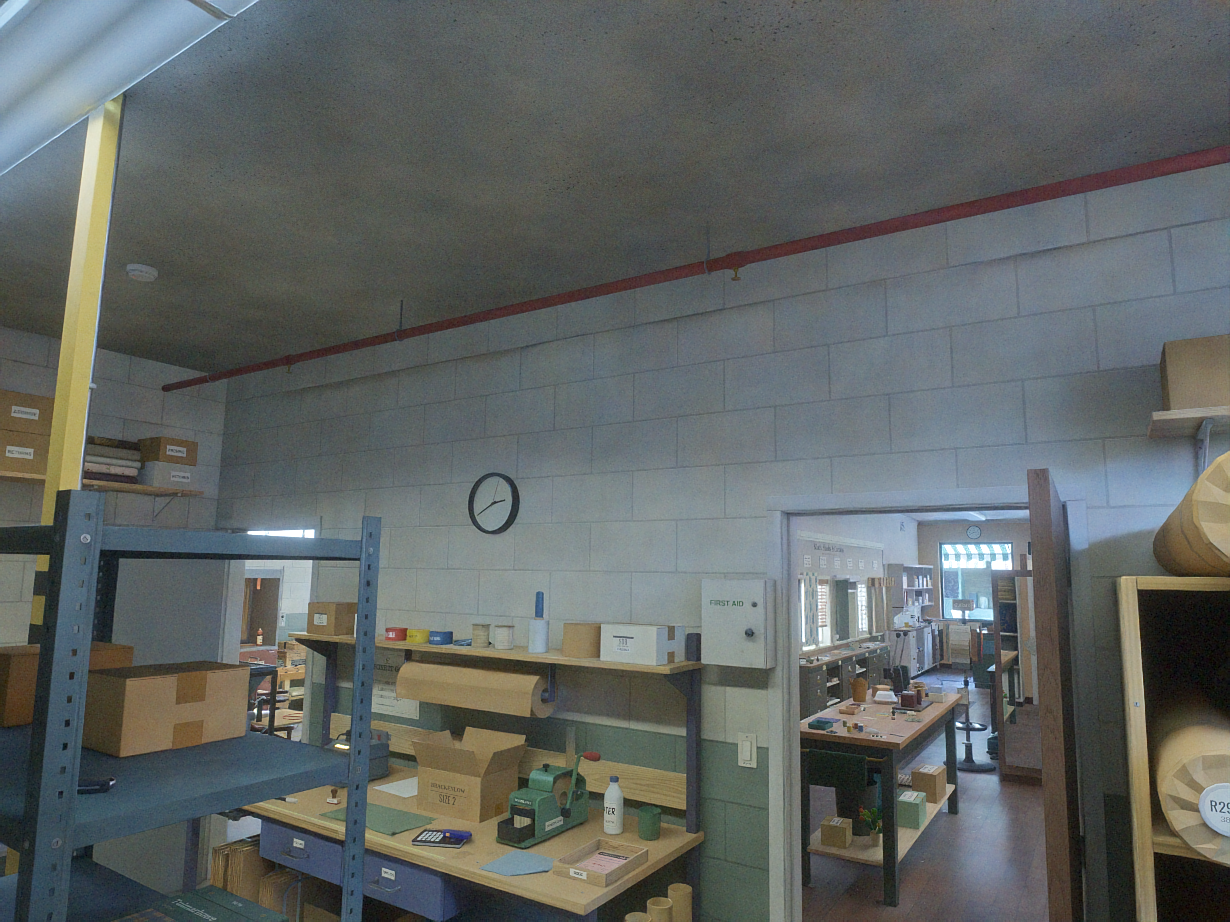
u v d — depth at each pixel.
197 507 4.623
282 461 4.409
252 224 2.662
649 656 2.667
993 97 1.890
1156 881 1.437
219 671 1.301
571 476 3.274
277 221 2.637
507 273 3.076
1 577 3.768
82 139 2.133
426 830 2.648
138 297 3.400
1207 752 0.909
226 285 3.244
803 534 9.330
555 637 3.219
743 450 2.858
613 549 3.116
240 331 3.877
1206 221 2.162
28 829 0.839
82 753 1.185
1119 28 1.638
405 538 3.780
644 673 2.971
